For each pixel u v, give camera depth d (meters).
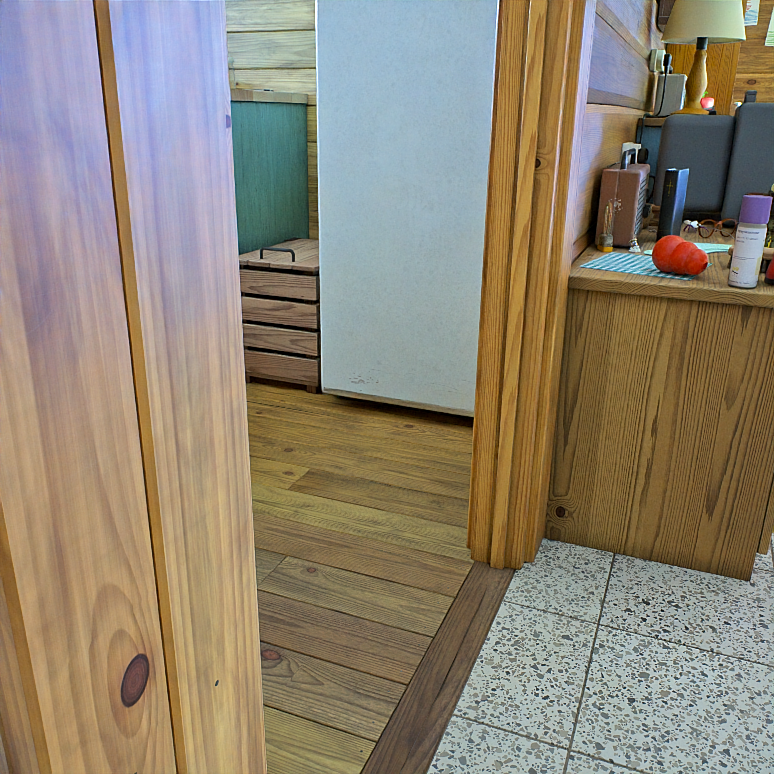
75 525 0.288
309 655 1.228
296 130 2.622
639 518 1.483
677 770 1.019
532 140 1.193
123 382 0.302
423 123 1.884
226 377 0.371
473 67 1.797
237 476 0.394
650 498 1.461
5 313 0.245
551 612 1.345
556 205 1.252
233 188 0.385
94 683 0.312
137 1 0.279
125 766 0.339
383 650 1.240
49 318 0.262
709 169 2.000
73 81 0.257
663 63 2.507
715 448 1.384
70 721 0.301
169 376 0.329
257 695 0.452
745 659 1.233
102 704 0.318
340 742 1.057
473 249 1.938
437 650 1.242
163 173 0.306
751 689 1.167
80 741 0.309
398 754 1.039
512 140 1.216
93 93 0.266
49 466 0.272
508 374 1.333
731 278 1.301
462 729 1.083
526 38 1.160
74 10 0.253
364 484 1.795
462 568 1.468
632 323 1.370
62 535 0.283
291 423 2.139
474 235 1.925
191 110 0.317
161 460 0.332
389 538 1.568
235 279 0.399
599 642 1.267
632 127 2.293
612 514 1.502
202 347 0.349
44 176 0.251
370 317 2.112
